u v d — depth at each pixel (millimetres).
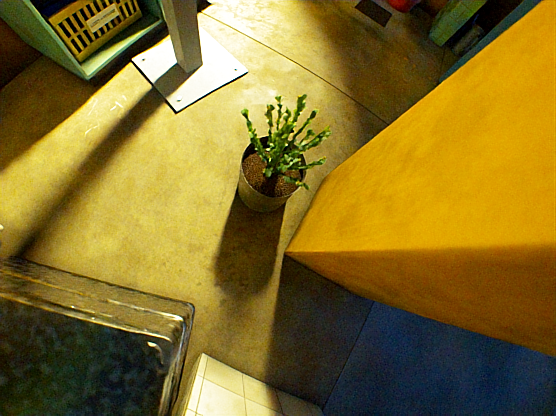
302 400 711
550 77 151
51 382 329
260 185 669
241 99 971
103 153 781
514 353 985
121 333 383
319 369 763
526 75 179
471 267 170
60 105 782
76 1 588
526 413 911
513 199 142
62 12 573
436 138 291
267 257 829
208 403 462
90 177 750
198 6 1073
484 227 155
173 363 402
